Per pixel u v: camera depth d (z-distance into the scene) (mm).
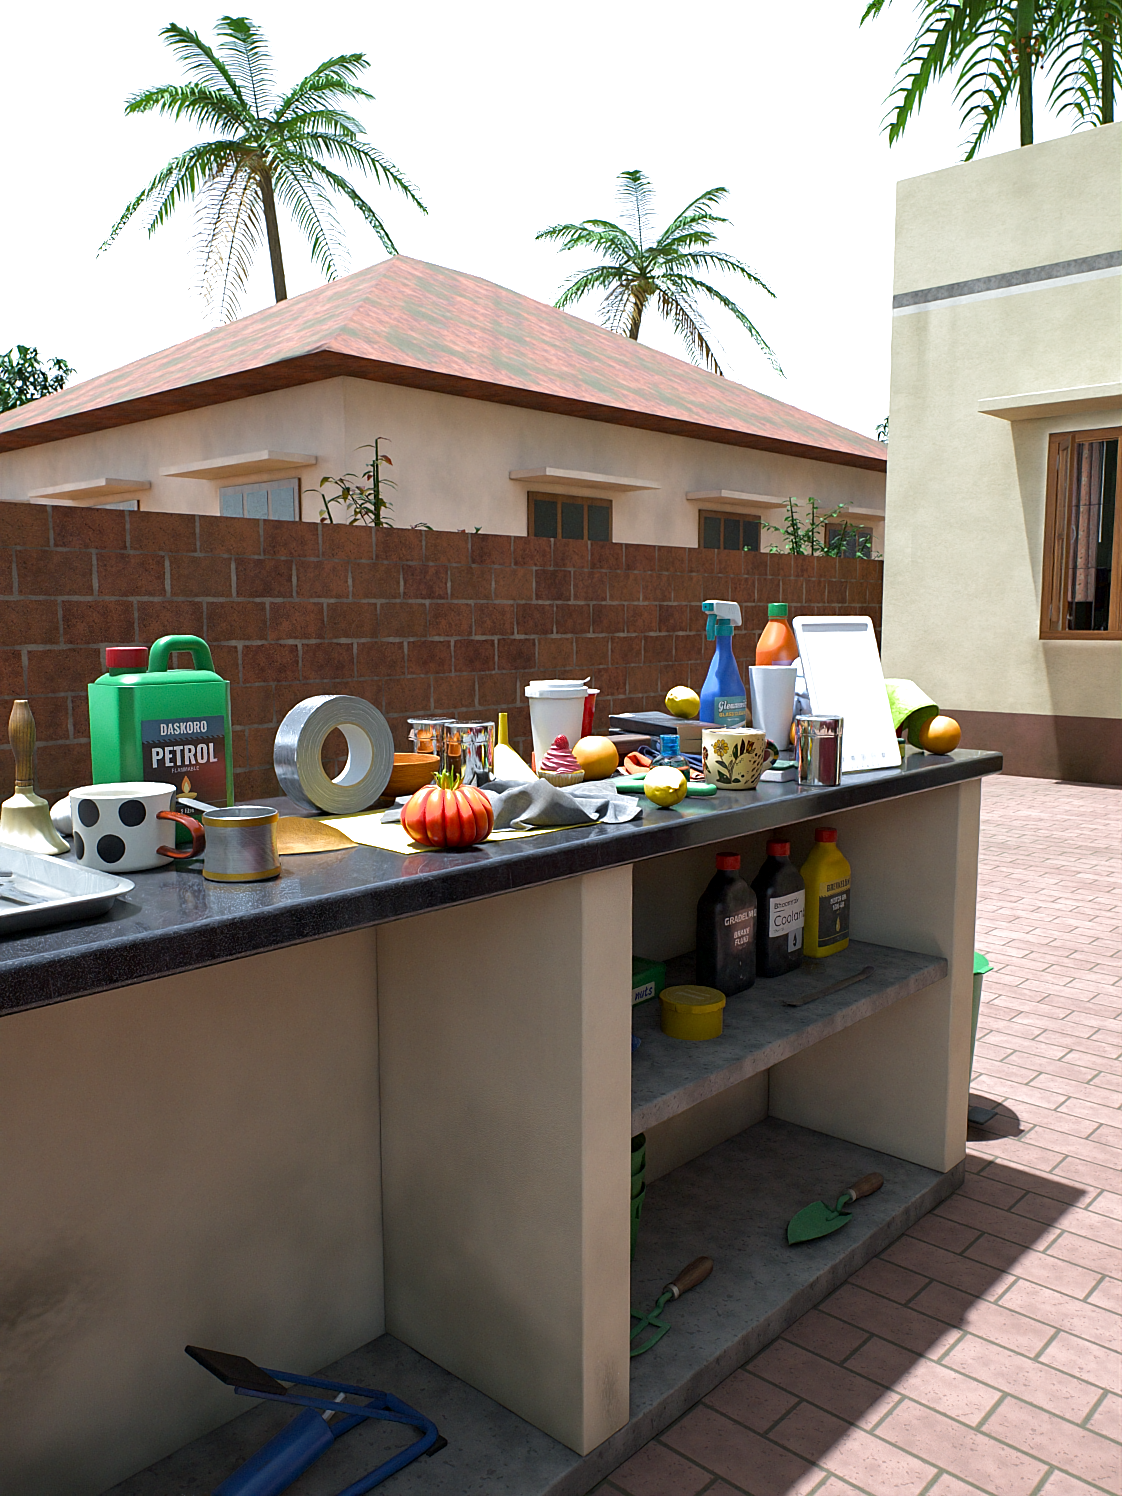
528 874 1232
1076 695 7517
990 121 12332
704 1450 1520
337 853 1230
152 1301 1413
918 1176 2153
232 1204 1484
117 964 903
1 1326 1280
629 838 1351
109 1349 1376
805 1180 2140
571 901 1361
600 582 7033
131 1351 1397
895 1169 2181
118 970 904
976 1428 1559
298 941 1026
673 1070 1598
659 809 1503
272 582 5373
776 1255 1889
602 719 7149
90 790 1190
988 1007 3230
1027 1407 1600
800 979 1995
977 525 7848
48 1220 1309
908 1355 1713
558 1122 1409
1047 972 3543
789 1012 1829
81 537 4709
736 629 8111
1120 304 7131
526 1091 1442
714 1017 1716
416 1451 1425
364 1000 1614
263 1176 1516
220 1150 1465
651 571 7378
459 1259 1559
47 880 1084
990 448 7743
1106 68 11969
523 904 1415
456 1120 1537
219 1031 1450
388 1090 1630
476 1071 1501
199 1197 1449
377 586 5815
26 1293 1297
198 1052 1431
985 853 5310
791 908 2014
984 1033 3029
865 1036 2245
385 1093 1635
